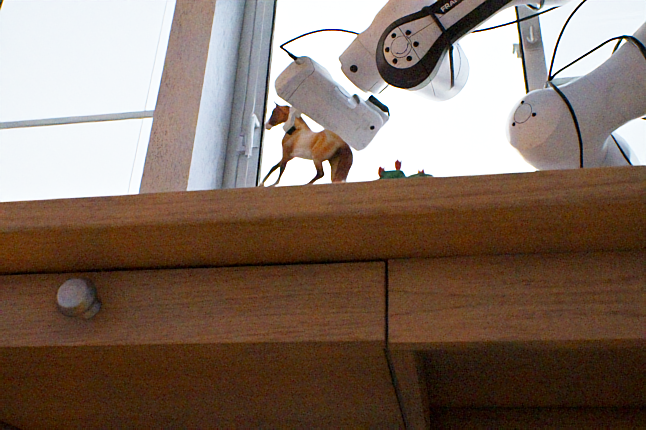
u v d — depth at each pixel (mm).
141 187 1353
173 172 1357
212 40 1532
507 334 511
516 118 977
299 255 562
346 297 546
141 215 532
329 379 633
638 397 869
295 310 548
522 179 489
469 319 522
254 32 1762
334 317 540
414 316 531
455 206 489
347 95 1140
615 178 477
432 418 943
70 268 604
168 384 671
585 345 511
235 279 571
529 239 521
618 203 472
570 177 483
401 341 523
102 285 591
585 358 750
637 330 496
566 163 978
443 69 986
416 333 524
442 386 865
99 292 588
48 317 585
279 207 513
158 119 1431
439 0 956
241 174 1553
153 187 1348
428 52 948
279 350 568
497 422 926
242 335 546
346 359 580
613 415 905
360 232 523
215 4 1570
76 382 679
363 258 562
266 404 721
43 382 685
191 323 559
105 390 701
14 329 585
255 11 1804
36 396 734
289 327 542
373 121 1174
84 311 554
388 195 502
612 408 910
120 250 569
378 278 549
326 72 1122
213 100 1519
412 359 557
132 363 617
